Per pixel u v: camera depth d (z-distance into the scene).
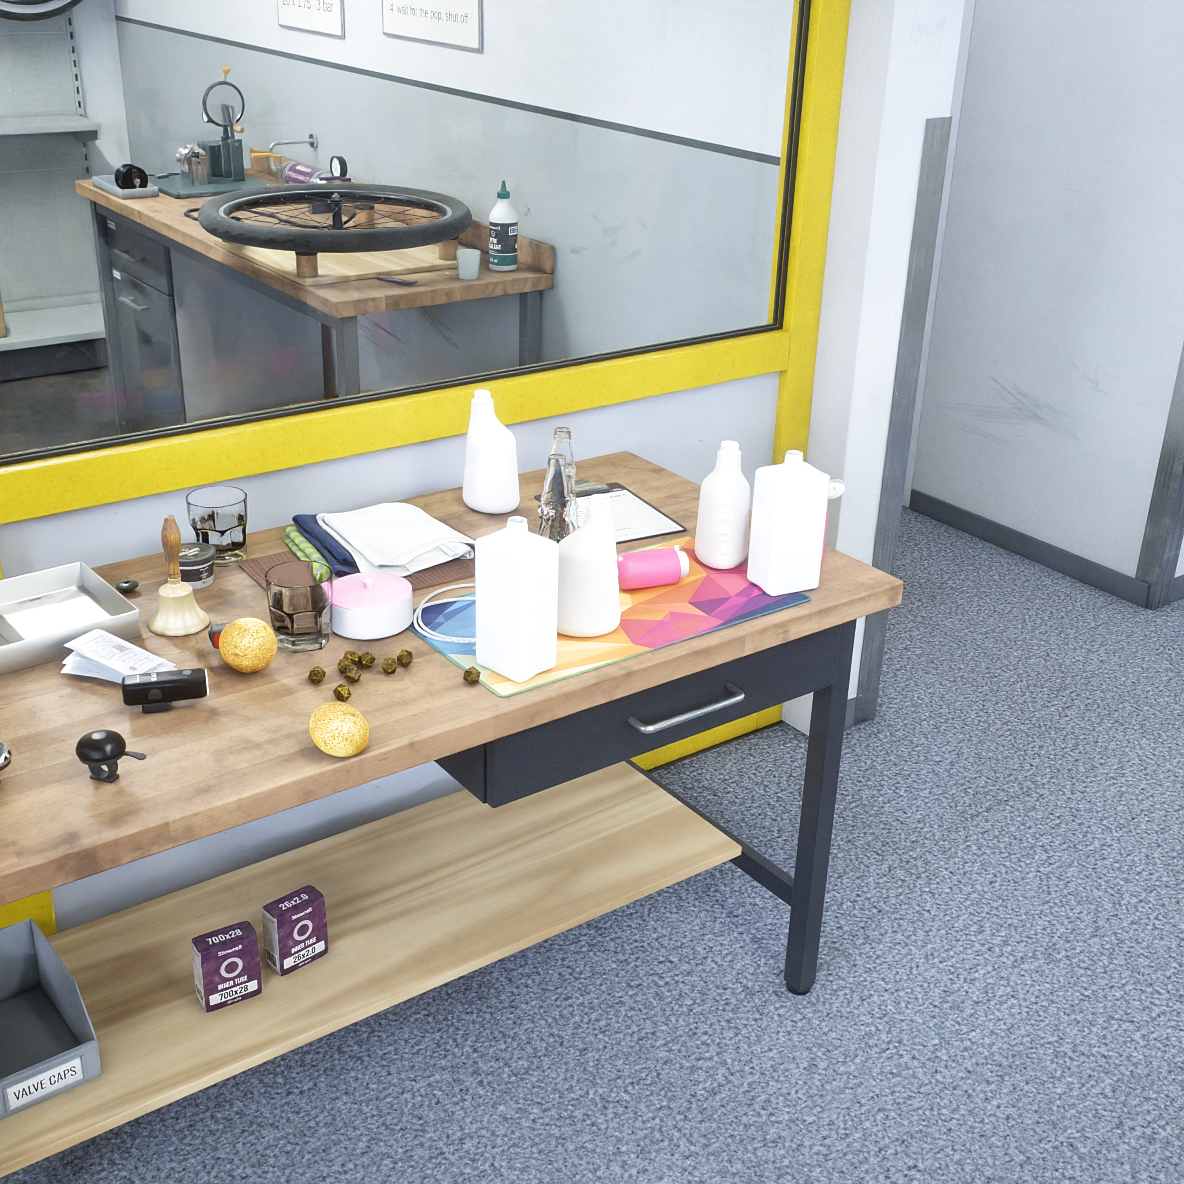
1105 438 4.067
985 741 3.395
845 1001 2.570
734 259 3.221
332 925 2.372
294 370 4.817
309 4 4.492
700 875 2.891
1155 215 3.795
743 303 3.229
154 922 2.367
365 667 1.932
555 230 3.739
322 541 2.234
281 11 4.650
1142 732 3.456
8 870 1.519
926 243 2.988
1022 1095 2.381
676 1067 2.412
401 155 4.274
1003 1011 2.561
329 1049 2.426
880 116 2.799
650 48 3.287
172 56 5.446
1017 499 4.361
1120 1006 2.583
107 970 2.260
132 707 1.827
